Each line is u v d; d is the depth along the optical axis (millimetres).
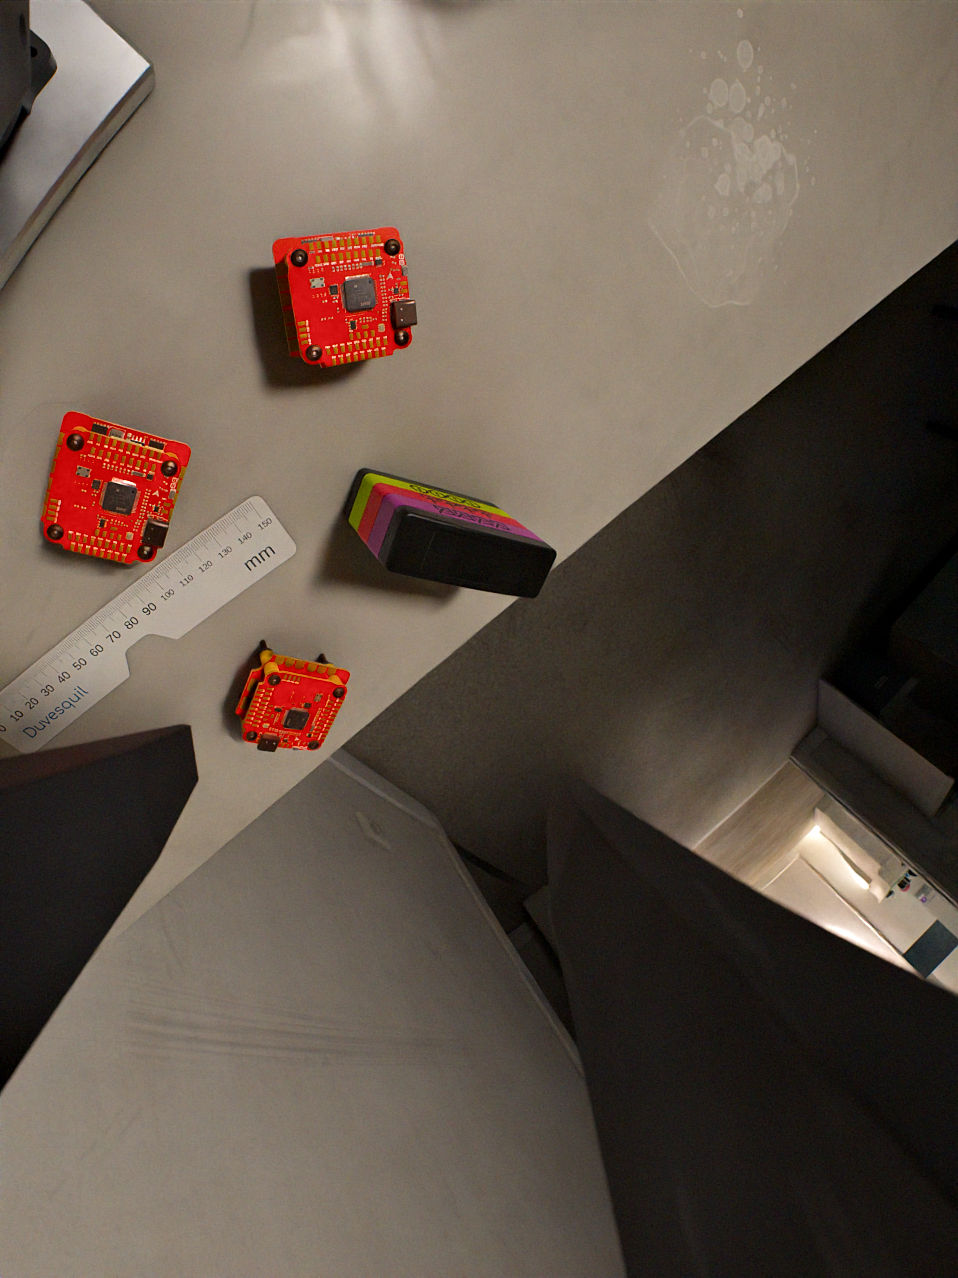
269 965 650
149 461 163
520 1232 585
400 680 305
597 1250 662
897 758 2643
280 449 211
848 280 297
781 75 204
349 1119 542
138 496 167
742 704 2569
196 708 253
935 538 2827
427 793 1811
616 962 51
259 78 136
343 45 140
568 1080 1098
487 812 2029
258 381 193
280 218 164
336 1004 700
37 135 109
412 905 1187
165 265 156
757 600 2145
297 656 266
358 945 873
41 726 216
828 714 3078
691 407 296
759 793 3425
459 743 1751
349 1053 638
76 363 159
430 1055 780
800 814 4326
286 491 222
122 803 62
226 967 582
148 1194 313
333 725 299
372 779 1569
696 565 1837
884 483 2197
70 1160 290
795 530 2025
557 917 69
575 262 221
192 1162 361
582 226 212
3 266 122
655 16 170
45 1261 231
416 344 213
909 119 247
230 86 134
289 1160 437
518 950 2682
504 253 206
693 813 3012
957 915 7820
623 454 292
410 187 176
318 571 248
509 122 176
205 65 128
